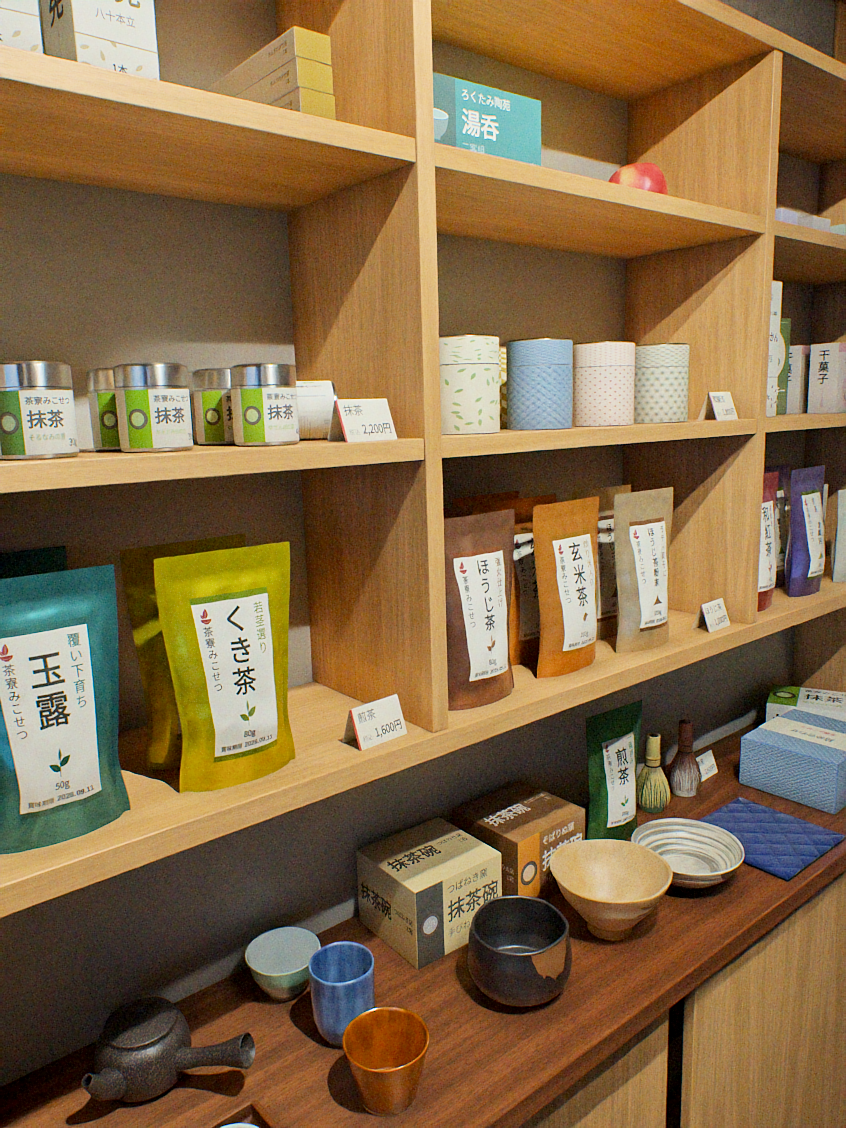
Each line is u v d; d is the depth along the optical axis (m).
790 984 1.185
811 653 1.738
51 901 0.836
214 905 0.955
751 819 1.295
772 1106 1.197
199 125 0.623
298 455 0.695
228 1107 0.794
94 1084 0.757
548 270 1.168
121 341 0.812
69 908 0.849
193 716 0.703
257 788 0.720
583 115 1.173
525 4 0.917
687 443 1.230
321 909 1.053
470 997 0.932
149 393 0.635
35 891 0.597
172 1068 0.802
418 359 0.768
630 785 1.241
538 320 1.167
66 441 0.599
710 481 1.209
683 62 1.088
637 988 0.939
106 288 0.797
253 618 0.721
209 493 0.889
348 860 1.071
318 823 1.034
